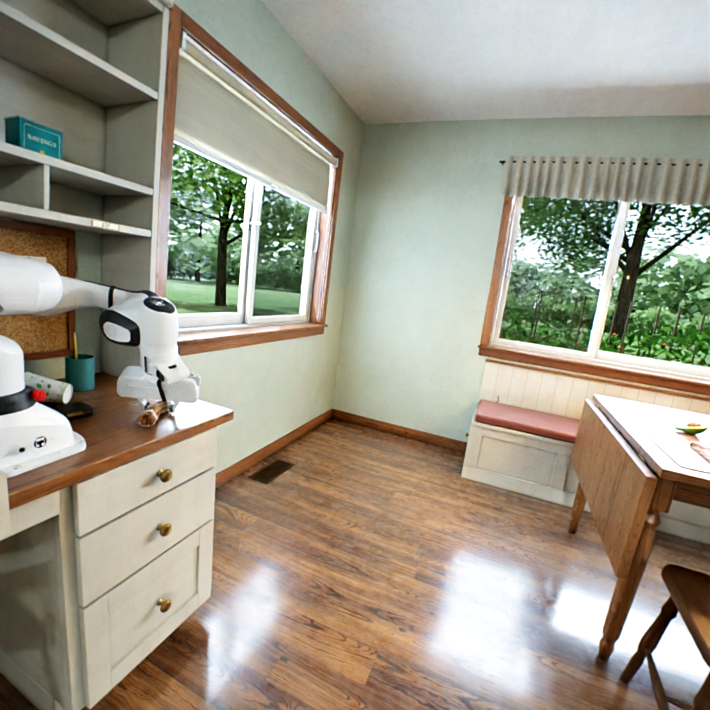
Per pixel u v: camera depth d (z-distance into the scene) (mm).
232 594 1343
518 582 1567
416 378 2991
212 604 1289
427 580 1529
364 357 3144
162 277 1466
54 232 1081
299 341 2590
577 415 2546
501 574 1606
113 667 895
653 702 1095
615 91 2018
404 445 2904
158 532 960
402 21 1713
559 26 1604
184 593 1104
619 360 2540
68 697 822
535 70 1944
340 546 1679
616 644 1295
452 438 2932
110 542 829
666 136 2186
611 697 1102
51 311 887
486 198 2634
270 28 1767
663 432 1391
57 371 1175
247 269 2157
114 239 1203
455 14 1623
